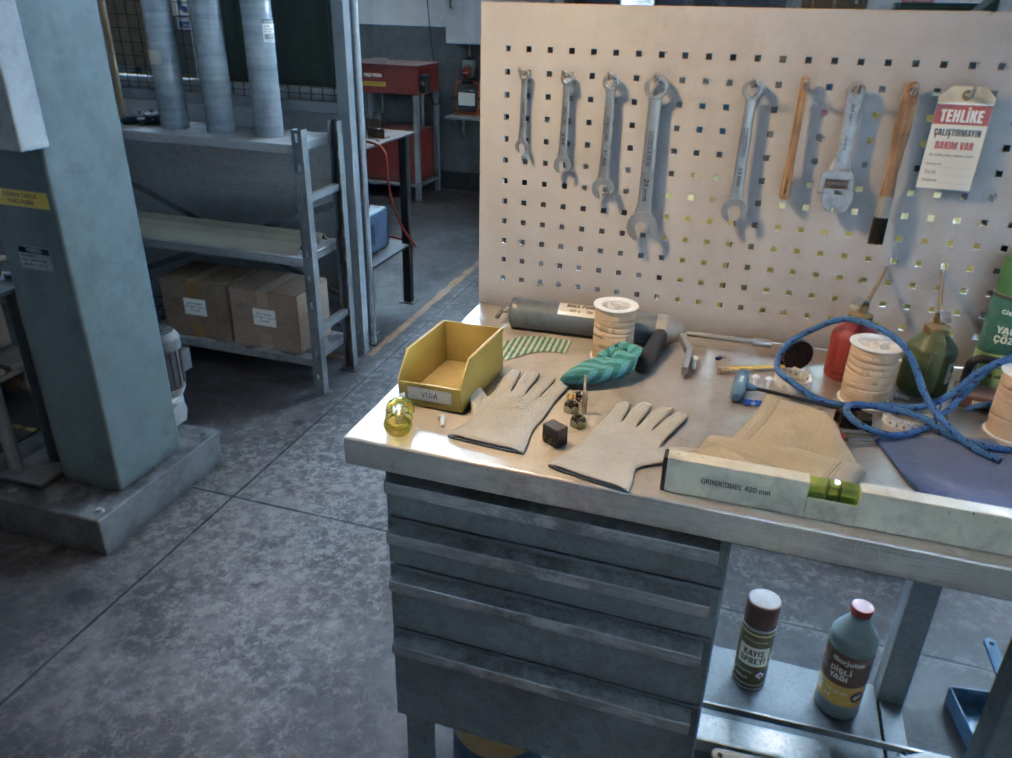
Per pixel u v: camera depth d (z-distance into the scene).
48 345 2.080
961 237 1.263
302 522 2.321
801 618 2.006
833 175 1.255
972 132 1.181
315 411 2.938
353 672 1.814
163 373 2.324
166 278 3.089
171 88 2.818
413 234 5.139
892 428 1.150
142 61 3.212
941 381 1.227
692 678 1.127
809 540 0.933
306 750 1.627
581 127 1.377
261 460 2.623
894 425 1.147
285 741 1.646
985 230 1.249
